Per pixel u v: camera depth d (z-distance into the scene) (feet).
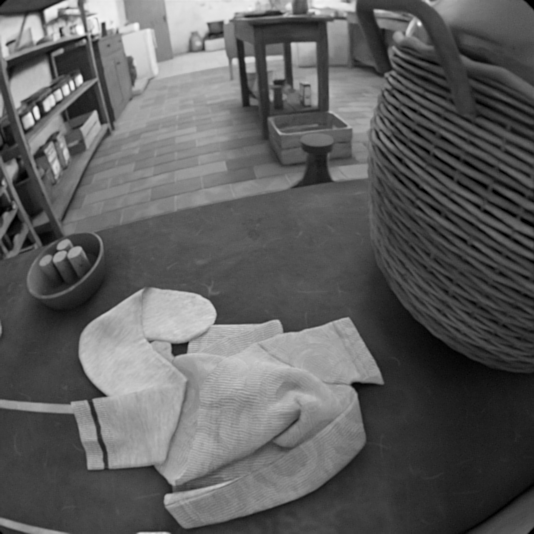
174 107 9.196
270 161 5.880
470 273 0.669
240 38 6.437
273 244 1.503
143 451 0.854
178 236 1.598
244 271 1.397
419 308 0.920
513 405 0.834
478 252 0.617
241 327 1.187
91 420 0.892
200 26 19.383
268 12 5.170
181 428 0.912
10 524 0.583
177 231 1.627
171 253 1.514
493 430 0.793
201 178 5.653
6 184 3.475
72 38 4.894
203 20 19.077
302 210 1.669
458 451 0.776
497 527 0.462
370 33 0.622
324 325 1.166
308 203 1.710
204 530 0.693
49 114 4.588
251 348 1.079
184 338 1.161
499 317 0.652
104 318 1.208
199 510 0.699
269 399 0.873
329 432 0.798
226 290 1.330
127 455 0.849
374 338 1.118
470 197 0.587
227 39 9.911
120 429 0.894
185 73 13.565
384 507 0.701
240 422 0.849
